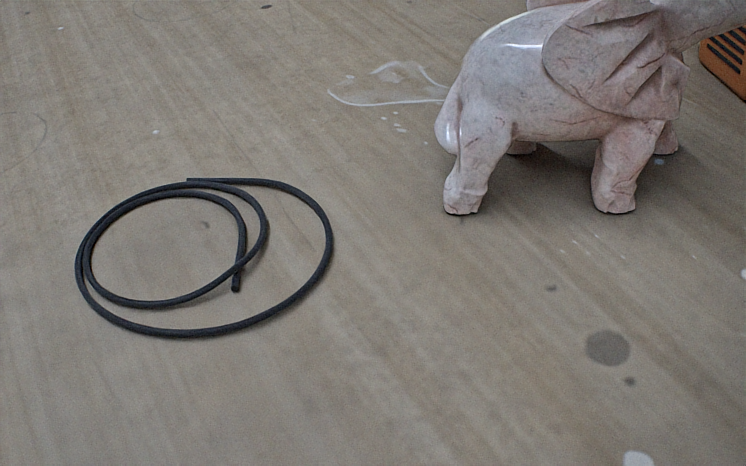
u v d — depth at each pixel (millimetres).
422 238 371
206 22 570
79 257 372
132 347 331
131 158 440
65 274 370
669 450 273
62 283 365
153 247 380
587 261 351
